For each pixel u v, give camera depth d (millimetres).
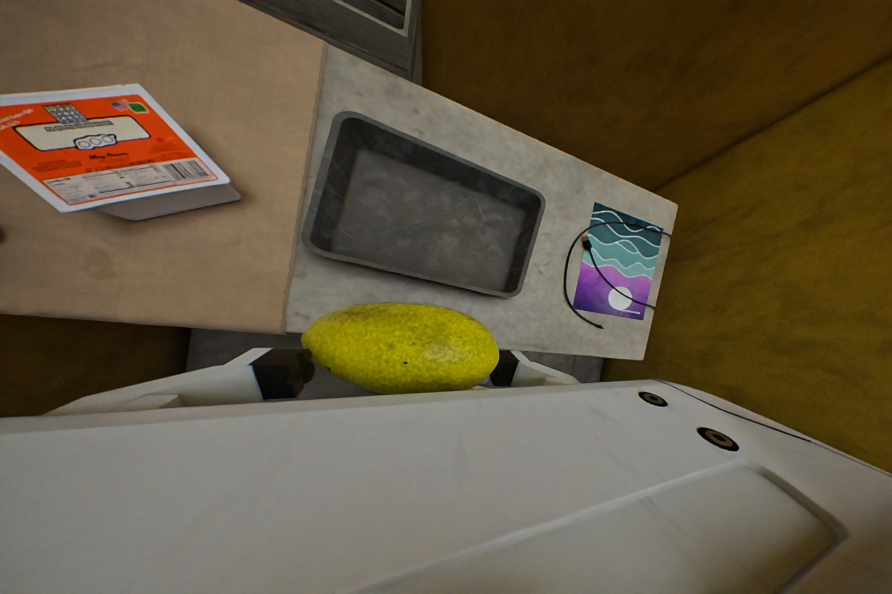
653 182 1405
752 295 943
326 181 280
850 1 629
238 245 293
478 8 725
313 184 313
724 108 938
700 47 759
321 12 556
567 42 784
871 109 746
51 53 230
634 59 811
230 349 937
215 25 266
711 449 52
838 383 717
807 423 759
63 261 247
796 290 832
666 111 976
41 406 563
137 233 263
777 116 946
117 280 261
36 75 229
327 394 1073
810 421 754
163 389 52
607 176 476
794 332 819
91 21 236
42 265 243
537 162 420
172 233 272
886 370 648
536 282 447
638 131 1081
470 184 370
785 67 786
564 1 689
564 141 1182
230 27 270
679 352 1169
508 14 731
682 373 1139
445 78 943
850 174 763
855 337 703
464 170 343
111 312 261
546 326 466
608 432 52
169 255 274
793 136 908
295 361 75
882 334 662
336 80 309
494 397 58
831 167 804
